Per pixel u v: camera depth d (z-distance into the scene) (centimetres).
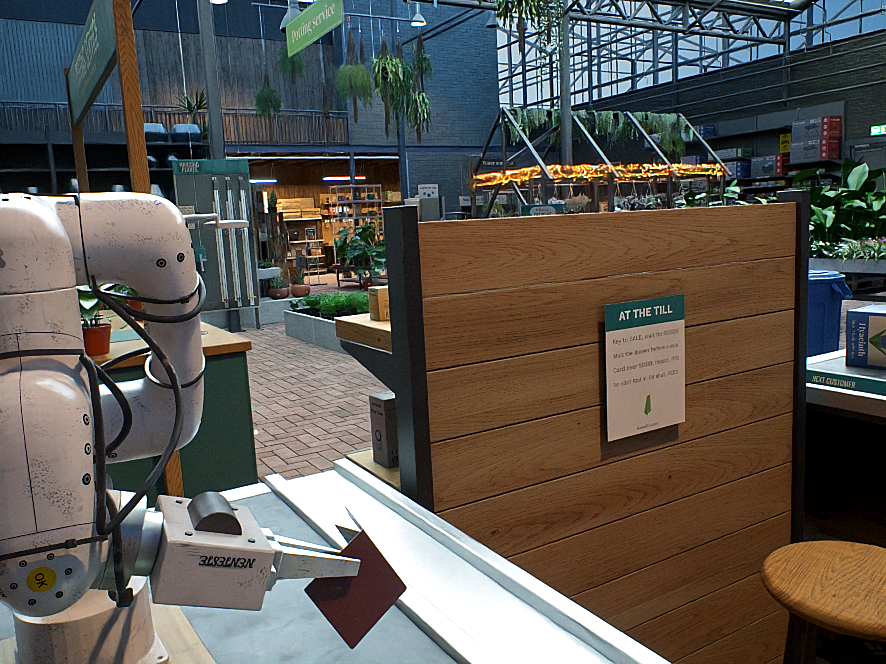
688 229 144.5
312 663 73.7
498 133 2029.0
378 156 1911.1
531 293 126.1
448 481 121.2
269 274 1097.1
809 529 187.6
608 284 135.1
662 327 141.3
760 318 158.7
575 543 137.2
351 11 1777.3
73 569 50.5
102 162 1167.8
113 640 70.4
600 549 140.7
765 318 159.6
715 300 150.7
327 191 2106.4
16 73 1497.0
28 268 51.3
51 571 49.6
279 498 119.7
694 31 1348.7
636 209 1236.4
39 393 49.3
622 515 142.9
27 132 1111.5
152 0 1614.0
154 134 1153.6
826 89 1435.9
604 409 137.7
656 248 140.5
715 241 148.9
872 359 187.8
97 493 51.5
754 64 1563.6
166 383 69.9
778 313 161.8
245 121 1672.9
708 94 1672.3
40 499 48.9
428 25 1886.8
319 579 66.0
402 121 1713.9
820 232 1009.7
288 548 64.1
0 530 48.3
